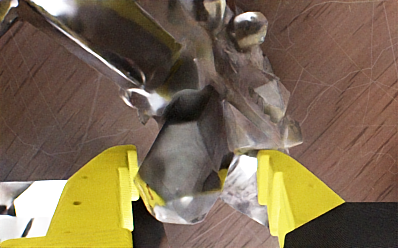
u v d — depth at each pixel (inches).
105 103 6.45
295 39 6.72
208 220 7.40
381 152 7.61
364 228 3.15
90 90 6.35
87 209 3.37
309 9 6.61
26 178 6.55
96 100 6.41
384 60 7.09
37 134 6.38
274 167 4.40
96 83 6.33
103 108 6.47
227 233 7.55
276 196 4.39
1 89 6.04
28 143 6.39
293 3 6.54
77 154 6.61
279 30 6.63
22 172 6.51
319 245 3.16
